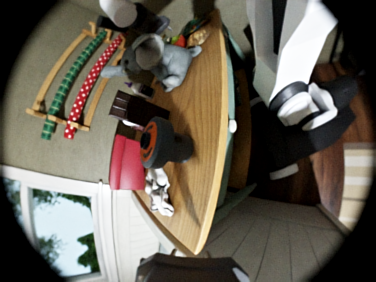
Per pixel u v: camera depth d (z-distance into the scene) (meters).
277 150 0.468
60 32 0.187
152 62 0.242
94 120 0.430
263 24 0.110
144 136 0.182
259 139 0.742
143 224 0.504
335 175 0.251
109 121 0.492
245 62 0.648
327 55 0.261
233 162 0.663
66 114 0.315
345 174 0.201
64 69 0.270
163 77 0.304
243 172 0.592
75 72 0.277
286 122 0.245
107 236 0.371
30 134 0.177
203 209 0.158
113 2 0.089
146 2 0.308
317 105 0.285
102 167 0.452
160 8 0.358
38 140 0.208
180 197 0.206
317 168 0.355
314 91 0.265
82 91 0.312
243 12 0.315
